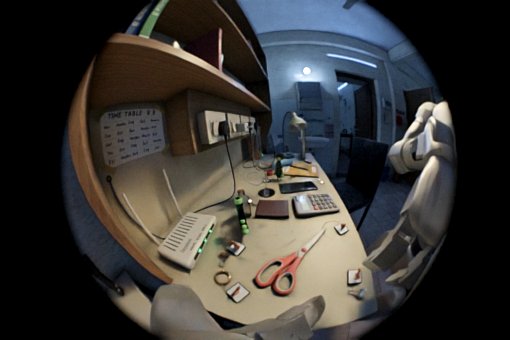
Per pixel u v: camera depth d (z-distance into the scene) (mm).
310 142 1590
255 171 690
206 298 107
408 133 117
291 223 293
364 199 695
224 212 360
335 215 286
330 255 176
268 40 1275
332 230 239
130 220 159
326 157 1944
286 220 306
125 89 88
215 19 148
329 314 57
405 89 723
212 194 474
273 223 301
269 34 1205
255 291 131
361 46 767
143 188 215
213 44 212
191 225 263
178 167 347
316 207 312
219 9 103
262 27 1040
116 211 124
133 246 81
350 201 722
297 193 430
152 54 59
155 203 249
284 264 174
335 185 981
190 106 250
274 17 763
